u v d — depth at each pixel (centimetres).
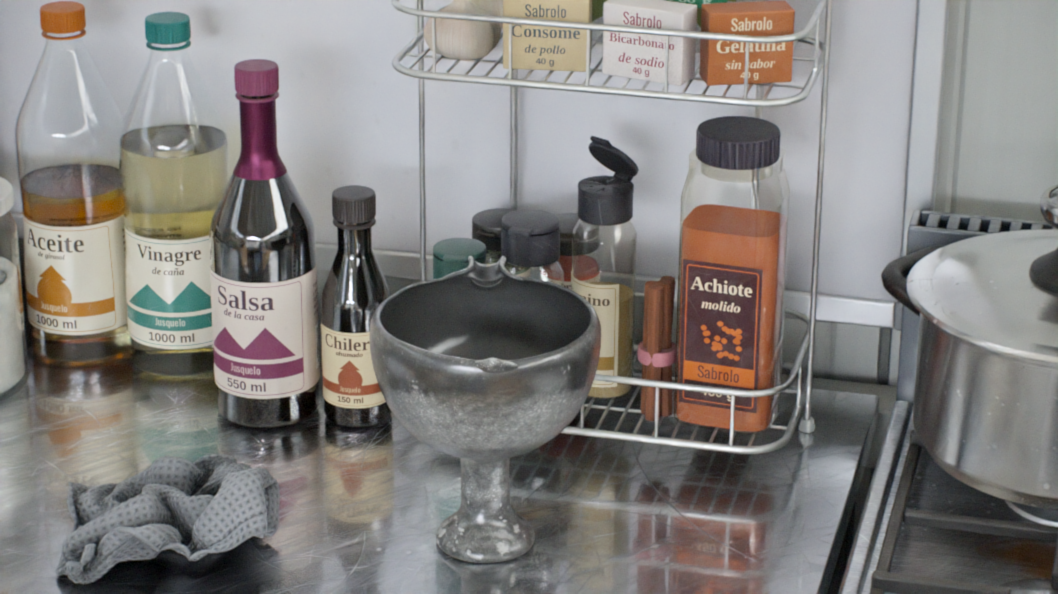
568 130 190.9
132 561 167.7
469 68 191.0
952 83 188.8
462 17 170.4
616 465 181.2
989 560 164.8
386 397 163.3
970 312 163.4
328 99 194.8
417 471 180.2
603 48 171.6
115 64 198.2
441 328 171.2
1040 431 160.6
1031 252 171.3
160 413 188.7
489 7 180.0
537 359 158.7
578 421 187.9
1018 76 187.4
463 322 171.7
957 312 163.8
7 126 202.6
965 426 164.0
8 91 201.4
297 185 198.2
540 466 181.0
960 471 165.4
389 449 183.4
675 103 188.0
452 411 159.4
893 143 185.0
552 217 180.7
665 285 178.1
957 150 190.7
